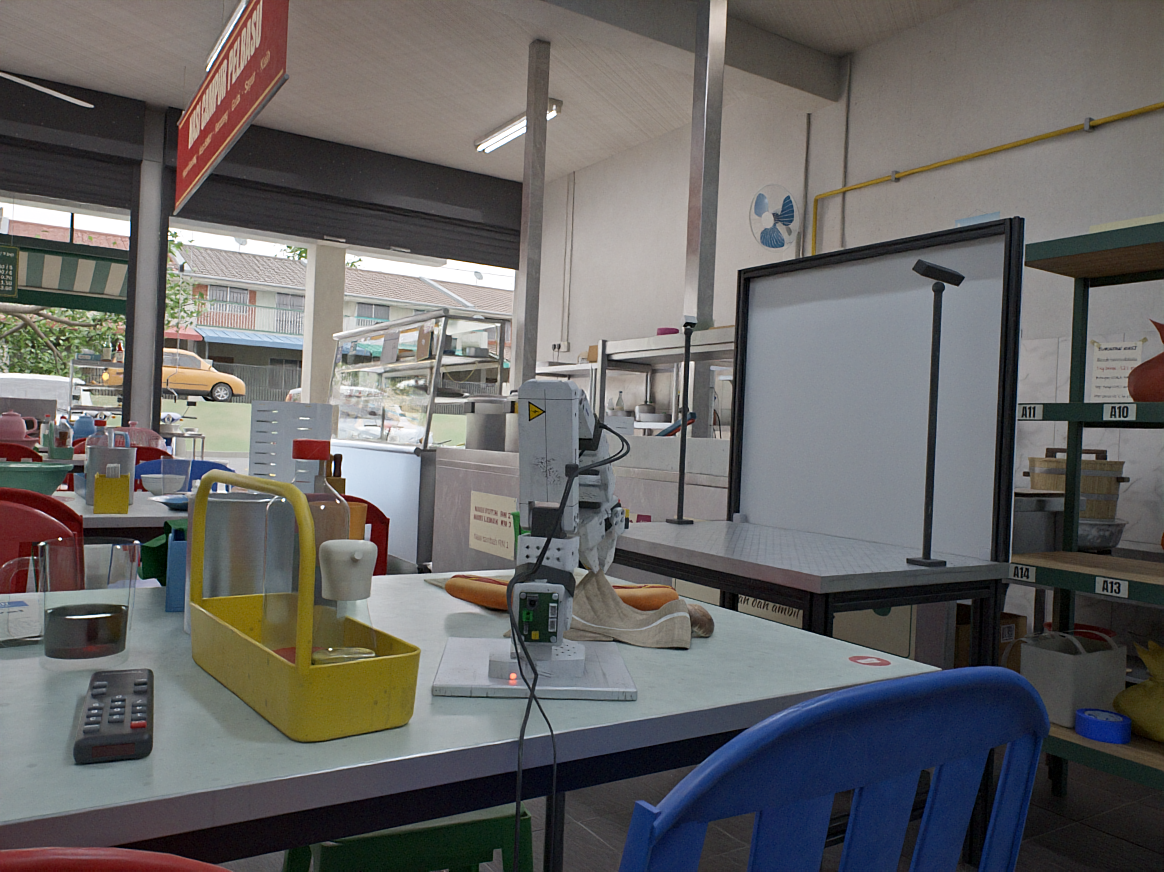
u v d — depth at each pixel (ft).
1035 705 2.097
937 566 6.307
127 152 22.304
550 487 2.717
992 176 15.306
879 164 17.338
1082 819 7.845
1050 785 8.616
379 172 25.796
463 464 15.935
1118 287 13.484
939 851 2.013
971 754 1.996
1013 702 2.063
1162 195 13.011
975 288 7.047
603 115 22.115
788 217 18.694
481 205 27.563
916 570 6.120
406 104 21.960
